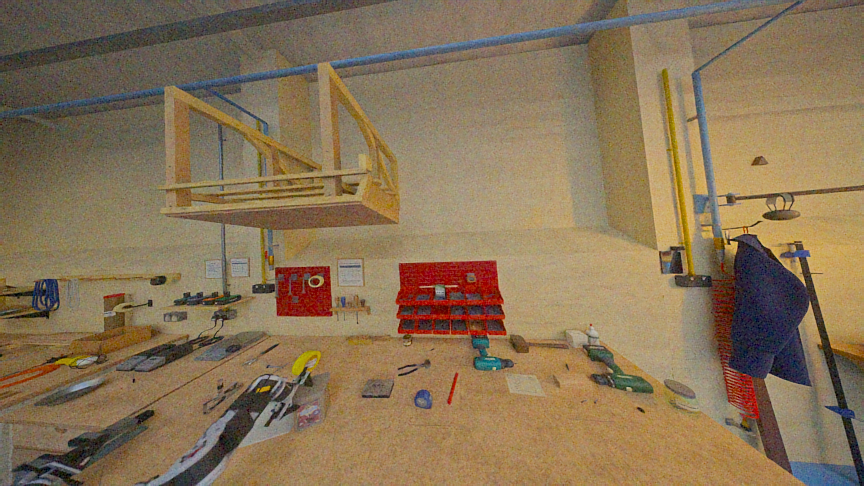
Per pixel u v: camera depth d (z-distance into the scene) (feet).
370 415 2.127
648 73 3.446
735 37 4.180
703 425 1.869
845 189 2.386
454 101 4.823
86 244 5.959
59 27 4.117
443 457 1.695
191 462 1.056
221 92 5.646
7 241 6.168
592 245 3.661
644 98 3.439
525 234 4.295
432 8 3.950
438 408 2.177
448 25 4.228
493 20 4.161
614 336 3.363
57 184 6.171
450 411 2.133
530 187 4.549
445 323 3.392
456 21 4.164
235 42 3.888
